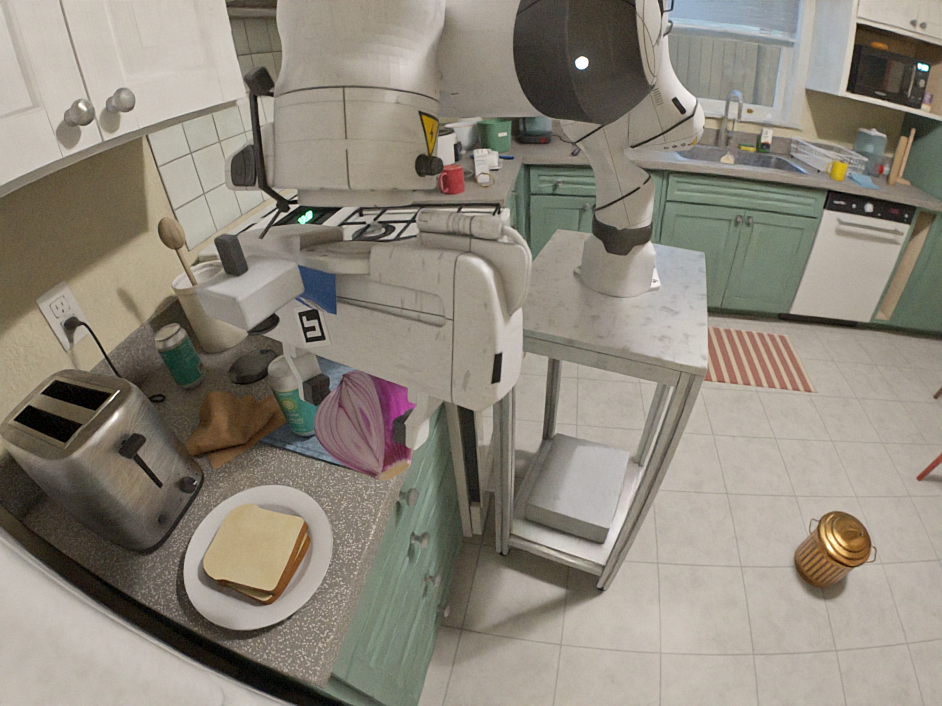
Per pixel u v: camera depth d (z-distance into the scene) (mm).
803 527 1207
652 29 163
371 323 221
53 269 575
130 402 443
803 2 1459
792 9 1508
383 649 642
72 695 63
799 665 861
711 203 1840
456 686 1019
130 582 436
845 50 1304
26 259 522
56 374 503
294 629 397
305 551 465
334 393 297
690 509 1370
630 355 671
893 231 1527
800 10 1502
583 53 165
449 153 1810
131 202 719
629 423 1736
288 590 425
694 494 1415
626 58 166
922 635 775
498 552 1346
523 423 1812
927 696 637
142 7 378
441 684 1027
